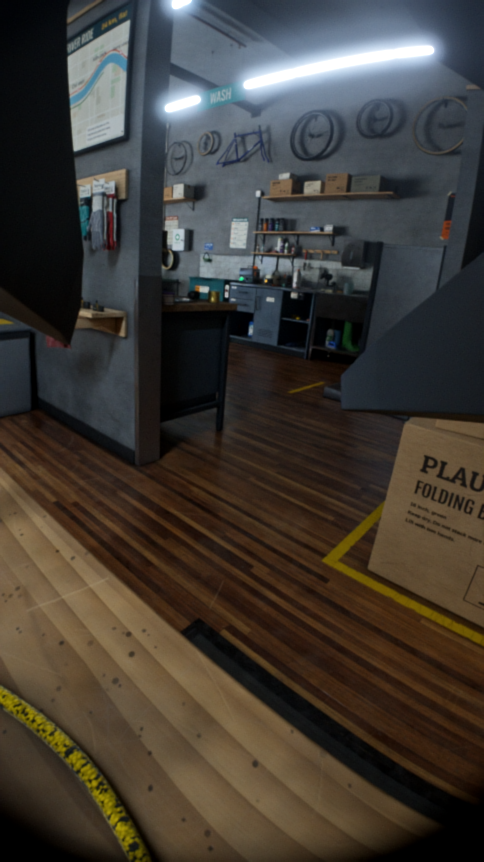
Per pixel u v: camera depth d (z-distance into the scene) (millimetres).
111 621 217
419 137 4341
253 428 2874
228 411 3183
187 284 7432
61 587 237
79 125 1896
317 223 5481
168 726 165
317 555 1606
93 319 1921
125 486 1998
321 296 5042
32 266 54
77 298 82
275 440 2695
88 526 1671
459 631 1257
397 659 1154
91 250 2069
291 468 2320
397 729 943
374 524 1840
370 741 914
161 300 1992
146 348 2009
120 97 1653
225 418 3026
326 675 1097
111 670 189
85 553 268
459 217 2454
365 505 1994
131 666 192
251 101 5672
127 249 1866
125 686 181
